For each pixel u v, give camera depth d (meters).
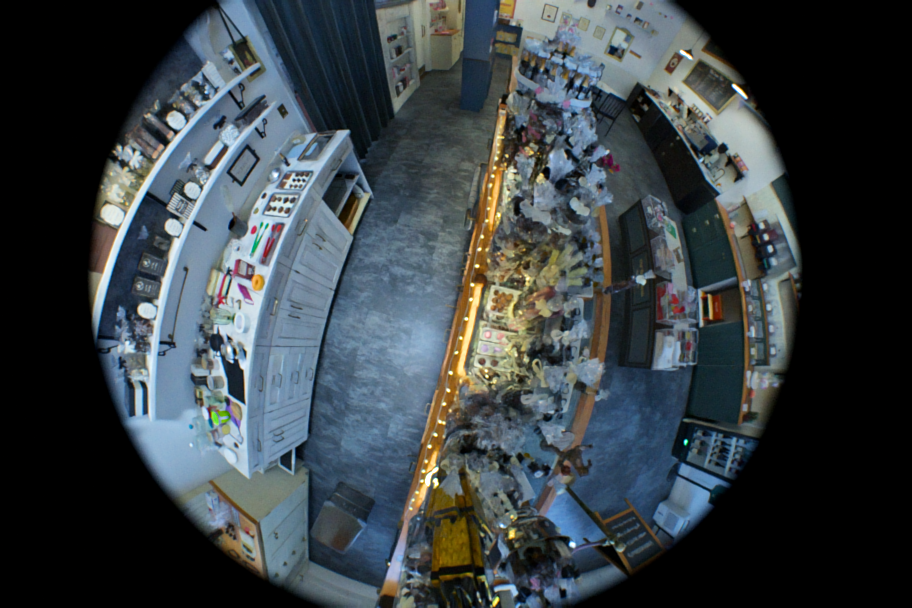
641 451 1.149
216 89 0.334
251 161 0.870
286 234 0.949
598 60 2.663
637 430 1.260
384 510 1.108
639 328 1.390
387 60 1.637
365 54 1.269
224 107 0.483
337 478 1.210
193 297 0.634
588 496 1.053
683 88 1.363
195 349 0.625
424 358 1.614
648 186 2.240
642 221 1.547
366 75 1.474
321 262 1.411
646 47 1.537
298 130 1.172
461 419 0.472
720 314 1.185
